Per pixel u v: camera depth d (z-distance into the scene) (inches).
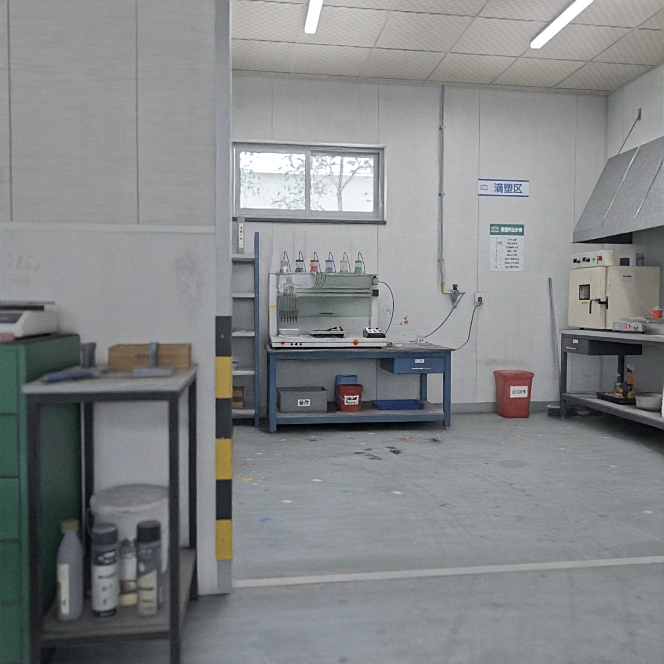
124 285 79.31
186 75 79.40
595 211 200.23
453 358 221.89
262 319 211.82
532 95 222.30
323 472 143.15
